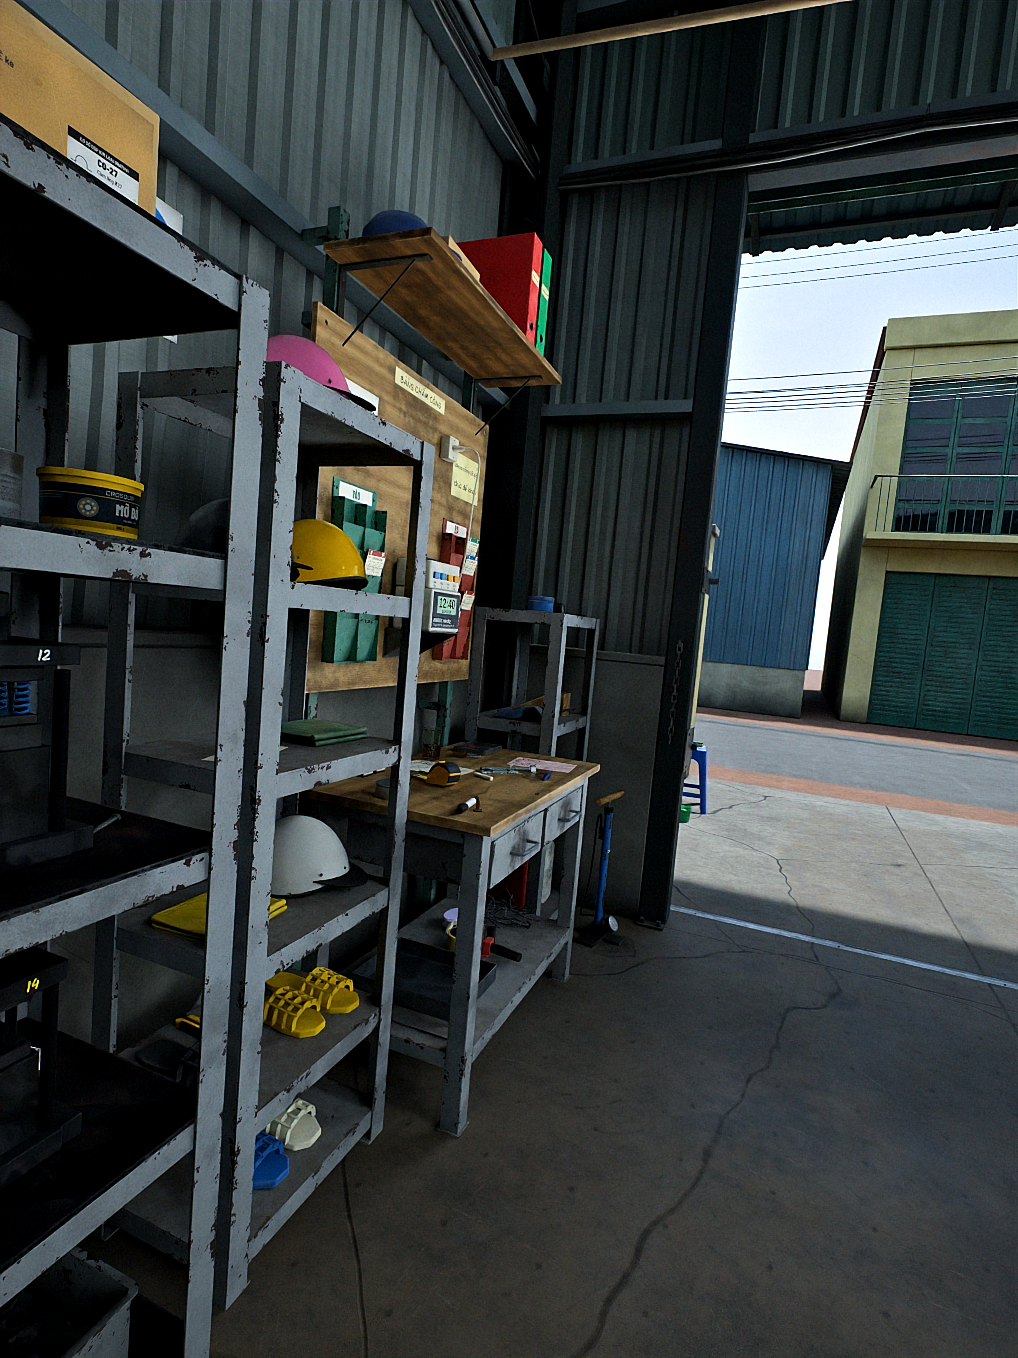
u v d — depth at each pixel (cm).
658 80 297.8
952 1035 233.9
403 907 268.6
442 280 177.8
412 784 191.5
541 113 297.7
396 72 225.1
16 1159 86.1
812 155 266.9
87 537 75.0
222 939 99.8
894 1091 200.8
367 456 160.7
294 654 171.5
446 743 259.9
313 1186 144.2
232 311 95.7
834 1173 167.0
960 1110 194.9
